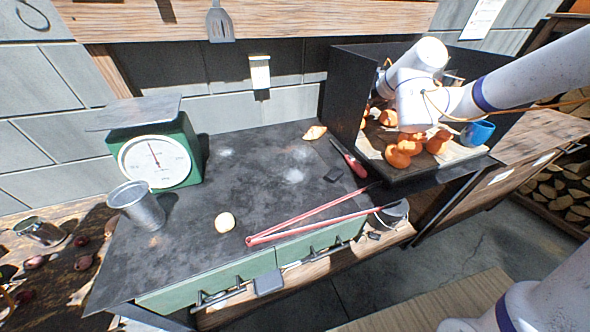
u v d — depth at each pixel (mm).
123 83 566
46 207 743
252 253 435
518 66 375
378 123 840
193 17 519
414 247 1233
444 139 626
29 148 626
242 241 457
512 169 910
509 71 390
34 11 462
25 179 678
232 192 574
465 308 490
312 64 806
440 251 1226
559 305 200
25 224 590
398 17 738
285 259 562
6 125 571
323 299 1014
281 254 527
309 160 700
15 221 694
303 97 890
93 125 426
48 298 517
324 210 530
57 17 480
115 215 720
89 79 575
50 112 593
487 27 1035
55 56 520
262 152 732
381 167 611
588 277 182
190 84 684
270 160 695
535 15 1127
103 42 485
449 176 647
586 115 1106
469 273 1127
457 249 1238
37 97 558
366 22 704
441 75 682
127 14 471
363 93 597
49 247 615
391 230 1104
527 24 1151
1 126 568
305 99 901
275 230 480
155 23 499
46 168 681
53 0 417
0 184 659
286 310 975
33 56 506
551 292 211
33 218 599
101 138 686
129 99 542
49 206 751
